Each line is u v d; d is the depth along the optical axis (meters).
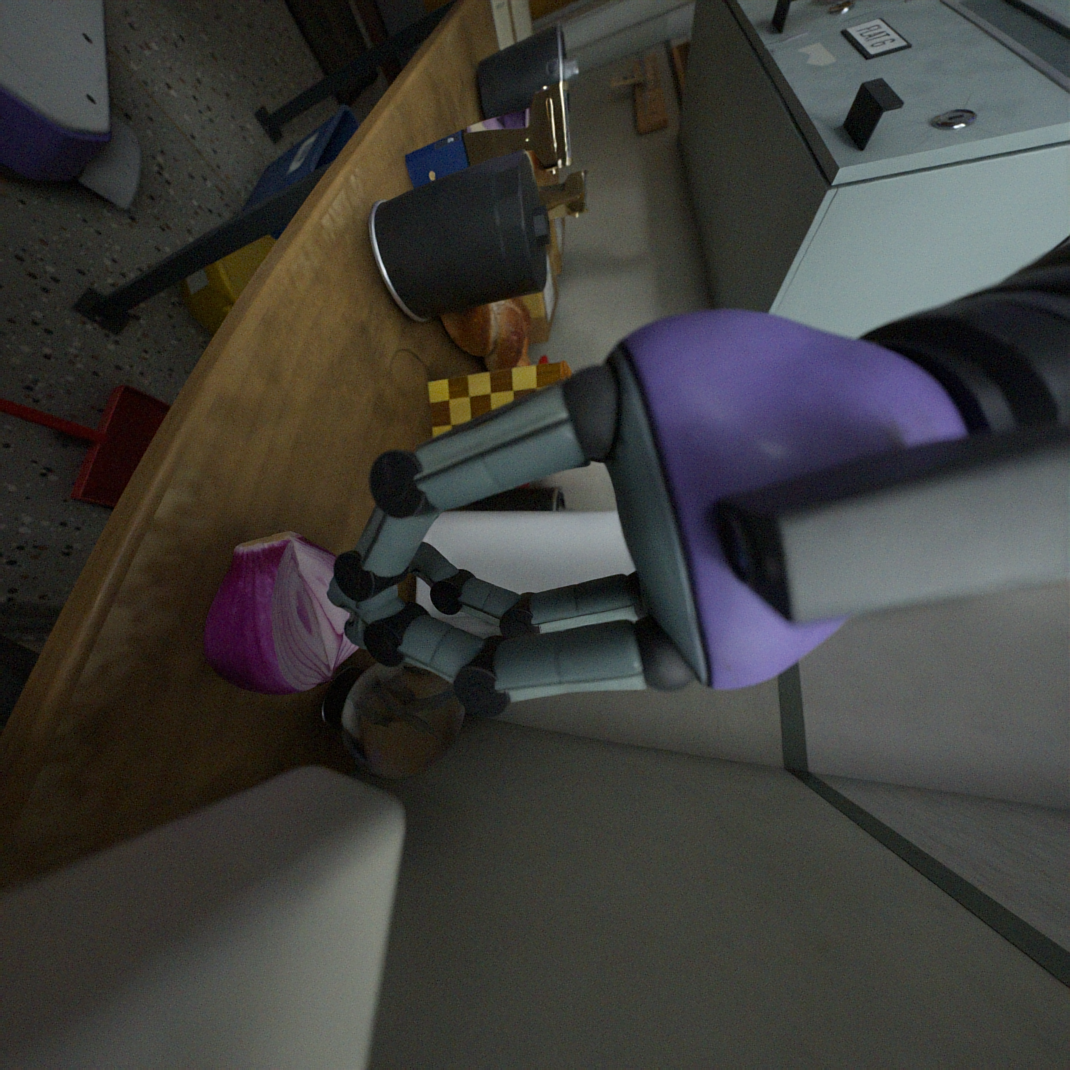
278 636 0.107
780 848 0.167
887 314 0.289
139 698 0.102
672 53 0.850
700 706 0.325
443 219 0.167
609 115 0.840
